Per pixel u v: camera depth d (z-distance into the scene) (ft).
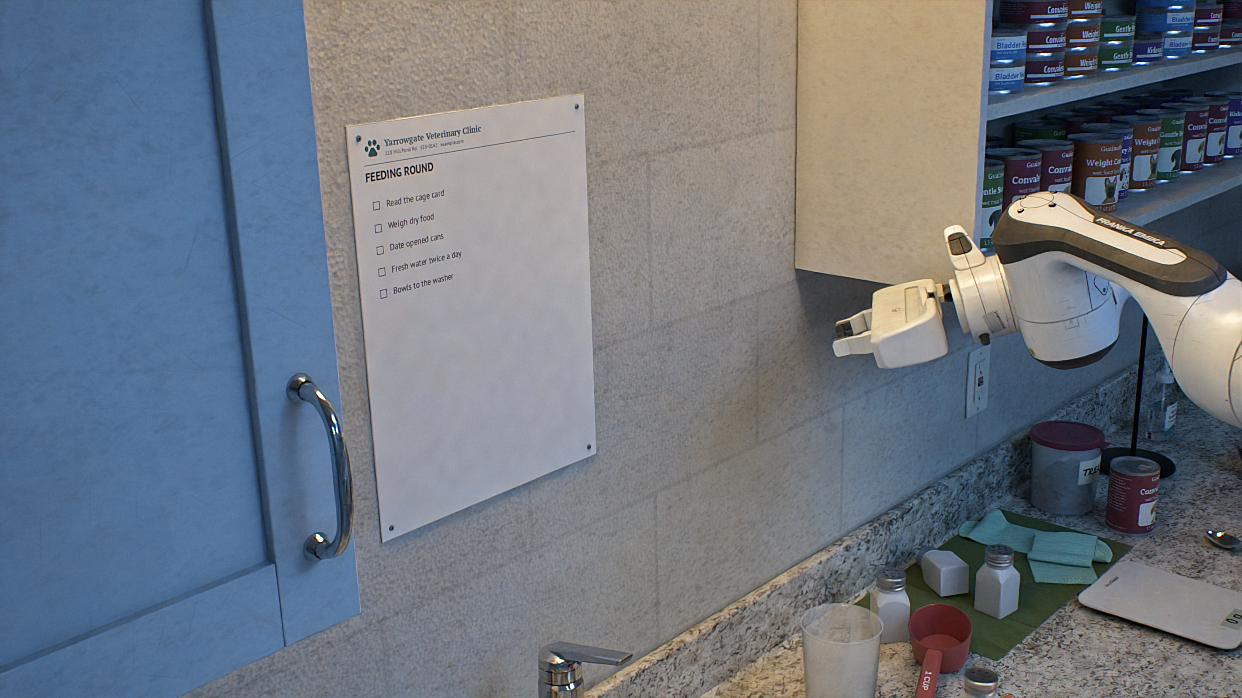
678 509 5.278
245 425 2.473
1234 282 3.735
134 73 2.190
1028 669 5.696
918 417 6.639
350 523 2.510
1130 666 5.698
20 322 2.123
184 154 2.283
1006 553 6.068
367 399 4.005
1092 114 6.920
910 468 6.674
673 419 5.149
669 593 5.335
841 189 5.318
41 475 2.195
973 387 6.998
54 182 2.123
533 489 4.626
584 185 4.530
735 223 5.218
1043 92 5.315
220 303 2.387
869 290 6.066
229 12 2.269
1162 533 6.954
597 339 4.734
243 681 3.852
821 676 5.521
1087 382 8.197
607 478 4.915
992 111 4.983
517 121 4.246
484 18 4.078
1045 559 6.625
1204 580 6.437
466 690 4.557
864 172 5.226
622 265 4.763
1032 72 5.519
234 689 3.833
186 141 2.281
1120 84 5.820
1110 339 4.317
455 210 4.120
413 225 4.007
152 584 2.387
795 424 5.805
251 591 2.520
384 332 3.998
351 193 3.819
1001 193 5.490
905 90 5.017
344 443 2.466
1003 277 4.595
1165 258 3.823
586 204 4.554
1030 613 6.162
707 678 5.527
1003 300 4.588
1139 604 6.103
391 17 3.819
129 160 2.211
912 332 4.506
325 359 2.550
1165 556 6.696
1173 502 7.330
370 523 4.102
